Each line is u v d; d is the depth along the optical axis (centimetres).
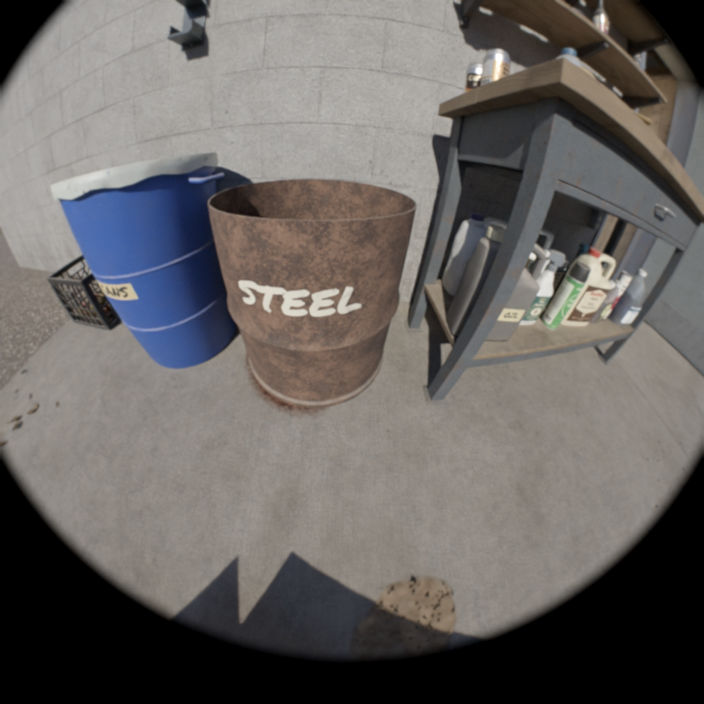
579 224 83.4
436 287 75.7
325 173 74.5
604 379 58.9
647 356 64.0
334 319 40.3
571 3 27.2
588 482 28.3
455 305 55.2
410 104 61.6
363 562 23.4
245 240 32.0
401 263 46.1
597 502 22.2
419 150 70.2
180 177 39.5
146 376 54.1
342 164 72.9
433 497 36.0
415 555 24.3
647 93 31.0
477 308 43.7
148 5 30.2
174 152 65.4
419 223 85.1
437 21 44.5
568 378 63.1
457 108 43.0
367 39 49.5
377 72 56.0
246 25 43.9
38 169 52.6
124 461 29.9
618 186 25.3
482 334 44.0
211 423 47.6
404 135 67.5
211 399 54.0
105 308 65.9
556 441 42.8
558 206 79.0
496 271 38.1
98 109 48.4
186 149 65.5
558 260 48.2
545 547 18.5
